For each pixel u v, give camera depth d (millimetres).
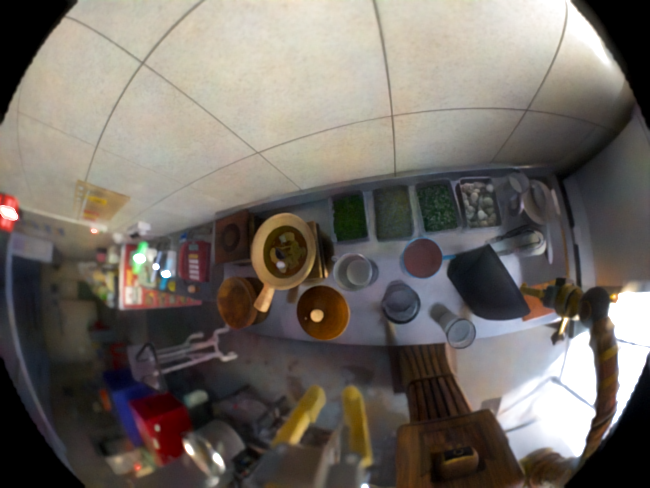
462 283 408
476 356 1001
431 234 474
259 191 611
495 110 237
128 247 1222
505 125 265
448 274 470
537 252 331
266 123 317
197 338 1963
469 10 85
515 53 111
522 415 672
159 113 230
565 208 343
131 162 332
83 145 201
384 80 229
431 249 458
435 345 942
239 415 1084
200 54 155
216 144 354
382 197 552
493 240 433
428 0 93
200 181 498
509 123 255
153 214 704
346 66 208
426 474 212
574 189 292
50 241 884
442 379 643
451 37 134
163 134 283
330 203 593
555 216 349
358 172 519
